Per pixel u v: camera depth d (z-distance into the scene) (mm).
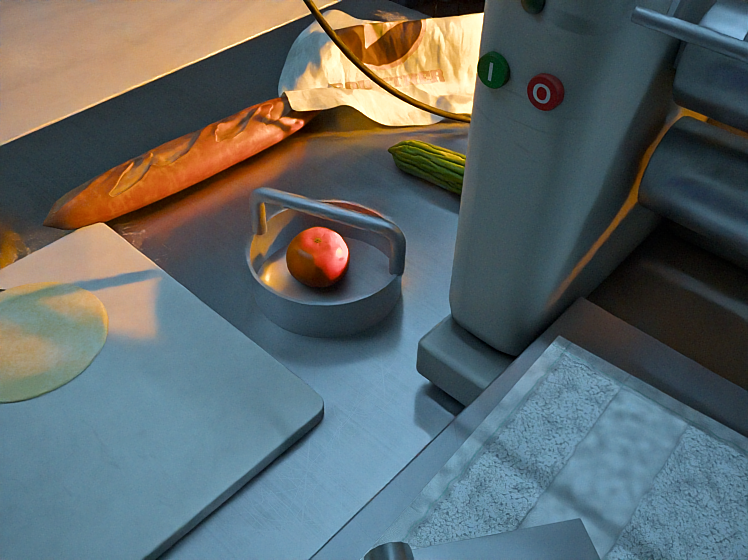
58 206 633
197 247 642
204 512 455
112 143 756
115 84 842
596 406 417
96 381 520
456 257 467
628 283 547
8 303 570
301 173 724
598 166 399
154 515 447
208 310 572
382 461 491
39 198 688
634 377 433
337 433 507
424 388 536
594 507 371
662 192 429
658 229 593
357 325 568
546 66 345
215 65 878
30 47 903
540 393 423
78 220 632
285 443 490
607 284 546
